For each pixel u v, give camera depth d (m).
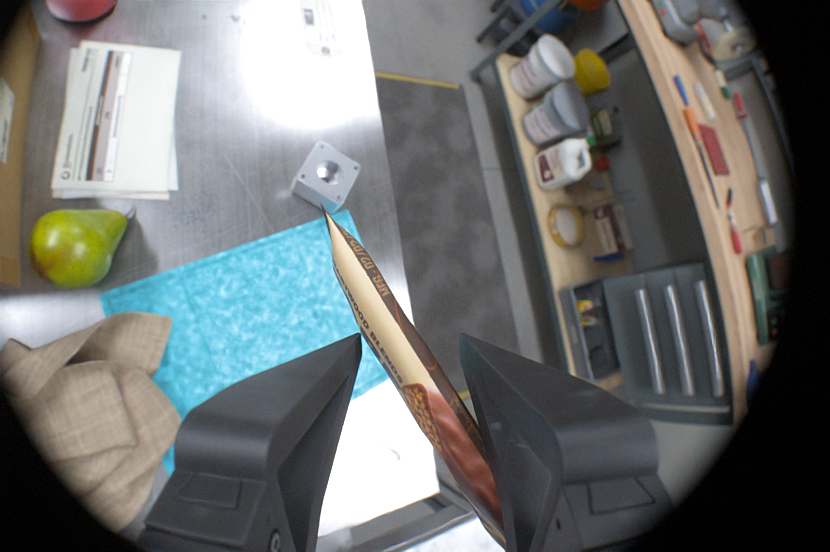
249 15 0.493
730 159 1.168
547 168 1.633
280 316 0.403
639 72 1.801
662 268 1.255
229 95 0.450
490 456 0.098
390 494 0.401
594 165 1.937
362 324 0.133
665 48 1.149
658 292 1.154
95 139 0.369
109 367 0.316
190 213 0.396
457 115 1.854
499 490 0.090
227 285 0.389
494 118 1.984
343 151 0.498
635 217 1.874
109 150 0.372
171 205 0.389
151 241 0.372
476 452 0.103
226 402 0.073
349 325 0.433
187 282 0.373
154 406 0.323
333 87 0.519
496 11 2.288
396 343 0.118
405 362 0.115
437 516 0.445
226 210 0.413
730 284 0.922
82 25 0.392
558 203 1.719
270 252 0.417
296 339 0.403
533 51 1.663
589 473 0.057
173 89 0.419
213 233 0.401
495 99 2.031
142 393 0.321
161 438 0.314
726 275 0.933
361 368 0.425
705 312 0.987
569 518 0.052
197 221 0.397
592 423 0.061
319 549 0.965
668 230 1.714
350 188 0.440
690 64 1.236
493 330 1.596
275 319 0.400
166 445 0.311
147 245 0.369
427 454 0.433
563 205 1.687
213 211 0.407
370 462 0.403
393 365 0.121
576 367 1.478
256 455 0.062
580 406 0.068
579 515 0.051
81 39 0.388
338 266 0.134
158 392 0.323
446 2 2.095
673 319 1.078
